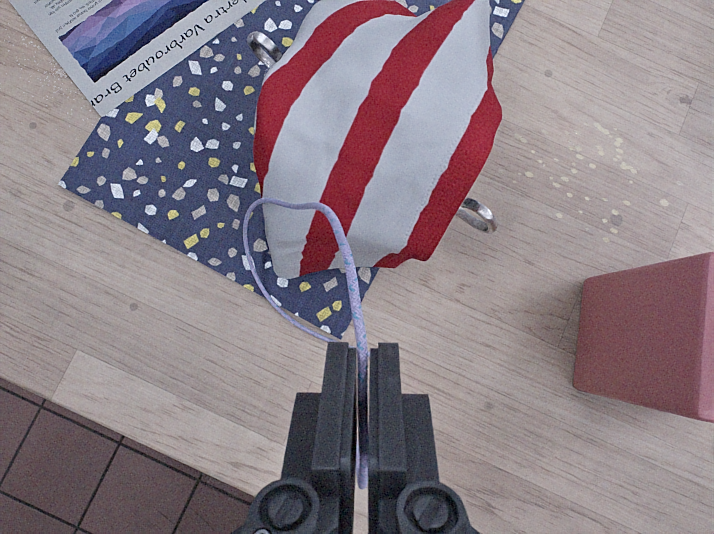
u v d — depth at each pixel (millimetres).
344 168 265
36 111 364
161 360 346
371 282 356
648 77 386
